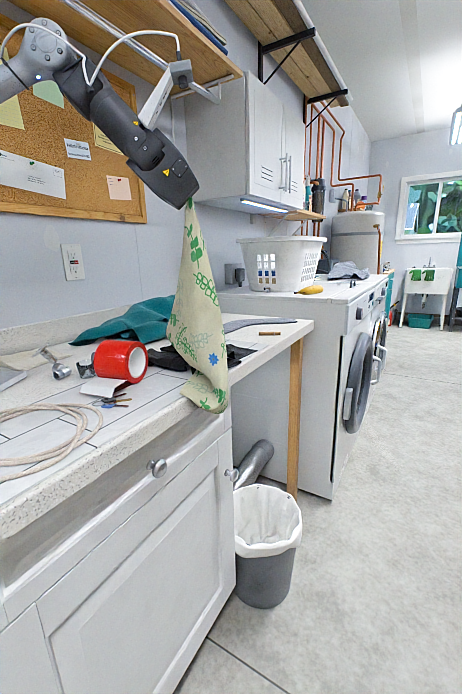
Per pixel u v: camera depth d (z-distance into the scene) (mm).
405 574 1206
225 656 976
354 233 3211
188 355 692
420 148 4706
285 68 2095
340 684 906
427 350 3824
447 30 2474
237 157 1353
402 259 5175
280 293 1497
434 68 2994
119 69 1123
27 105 885
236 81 1278
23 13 860
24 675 440
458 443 2000
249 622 1064
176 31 955
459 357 3551
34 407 574
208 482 812
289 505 1185
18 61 537
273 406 1576
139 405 592
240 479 1458
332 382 1391
